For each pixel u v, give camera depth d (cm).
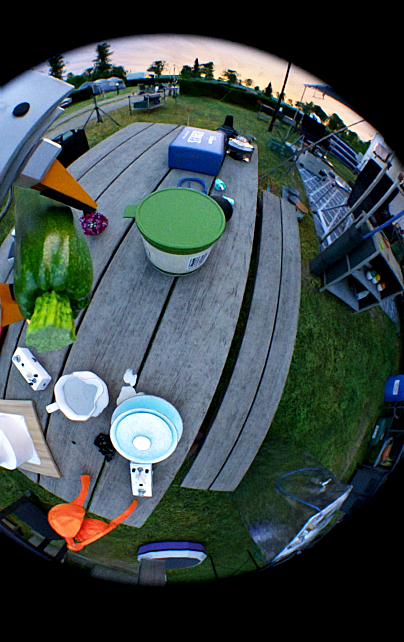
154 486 25.4
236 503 57.4
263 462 60.0
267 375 60.2
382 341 103.6
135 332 34.2
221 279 37.3
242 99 301.7
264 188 148.2
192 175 46.9
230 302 36.0
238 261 38.5
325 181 181.3
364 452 63.8
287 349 62.8
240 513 47.7
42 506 59.8
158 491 24.9
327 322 111.0
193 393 31.4
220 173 48.1
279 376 60.0
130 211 28.0
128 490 24.8
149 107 212.4
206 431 57.5
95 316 34.8
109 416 29.8
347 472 59.6
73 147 60.3
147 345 33.8
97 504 22.6
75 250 6.1
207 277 37.3
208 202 28.9
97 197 44.3
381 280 74.1
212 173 46.1
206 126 204.3
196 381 32.0
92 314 34.9
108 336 33.9
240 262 38.5
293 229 79.7
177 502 75.0
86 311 35.2
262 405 57.1
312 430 85.7
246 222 41.9
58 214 6.8
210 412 96.1
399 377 65.4
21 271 5.0
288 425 89.4
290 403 94.1
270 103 258.5
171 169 49.6
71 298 6.2
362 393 90.9
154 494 24.6
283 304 67.7
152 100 206.7
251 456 51.0
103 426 29.2
